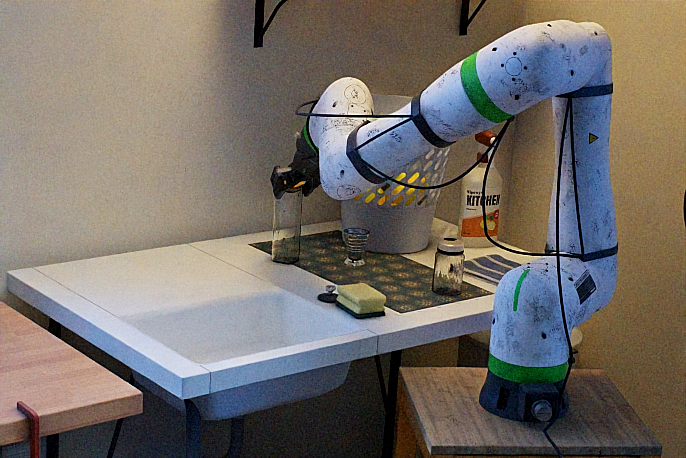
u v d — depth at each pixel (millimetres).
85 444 3104
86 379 2391
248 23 3094
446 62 3481
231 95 3113
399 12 3349
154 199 3057
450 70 2459
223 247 3087
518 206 3714
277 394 2565
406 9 3360
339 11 3239
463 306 2808
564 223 2564
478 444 2362
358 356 2607
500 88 2378
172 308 2700
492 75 2378
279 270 2956
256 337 2831
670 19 3263
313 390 2618
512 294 2429
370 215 3085
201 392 2403
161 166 3047
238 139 3154
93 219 2976
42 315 2957
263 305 2828
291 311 2814
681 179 3296
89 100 2900
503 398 2488
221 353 2779
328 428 3543
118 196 3000
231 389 2491
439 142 2500
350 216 3121
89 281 2815
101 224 2991
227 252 3054
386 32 3340
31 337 2560
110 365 3093
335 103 2678
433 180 3218
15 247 2879
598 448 2384
